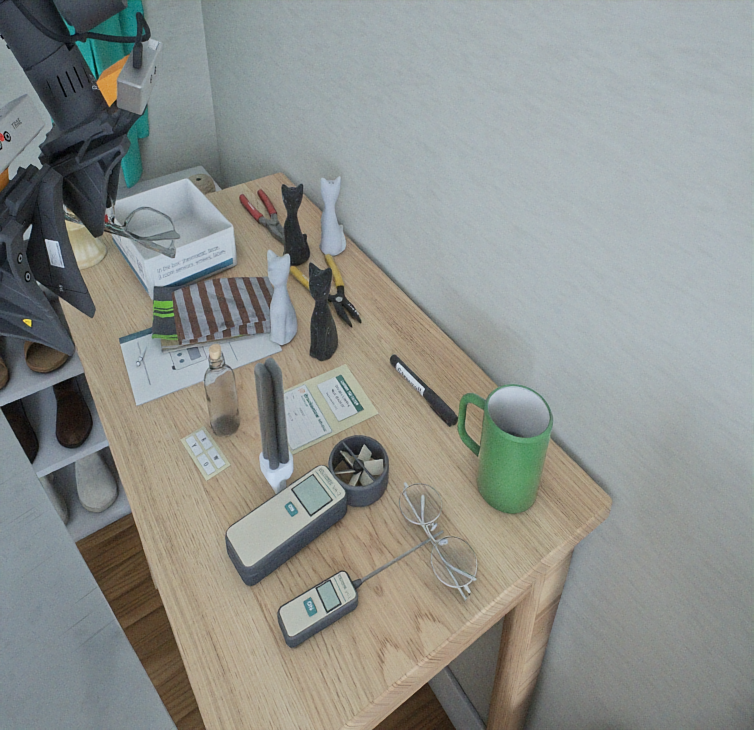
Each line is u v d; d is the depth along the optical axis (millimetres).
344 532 682
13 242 512
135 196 1095
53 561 643
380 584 638
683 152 557
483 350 895
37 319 572
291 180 1333
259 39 1286
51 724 532
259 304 961
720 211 542
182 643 589
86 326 930
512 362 845
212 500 708
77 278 612
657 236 602
